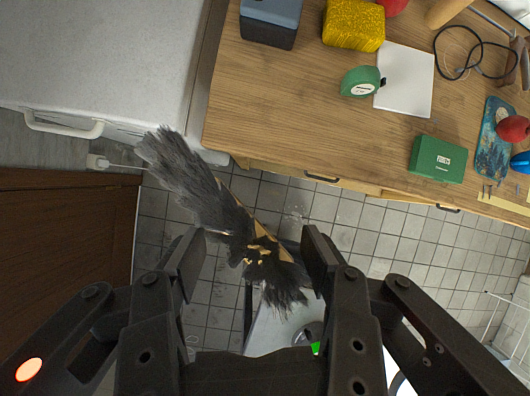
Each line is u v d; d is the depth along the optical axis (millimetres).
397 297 59
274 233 1295
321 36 336
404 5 297
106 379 863
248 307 835
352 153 374
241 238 102
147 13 326
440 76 367
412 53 348
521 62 356
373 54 349
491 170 408
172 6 329
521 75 364
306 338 518
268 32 293
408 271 1444
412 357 57
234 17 318
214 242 97
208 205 100
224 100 338
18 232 508
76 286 786
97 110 345
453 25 348
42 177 547
